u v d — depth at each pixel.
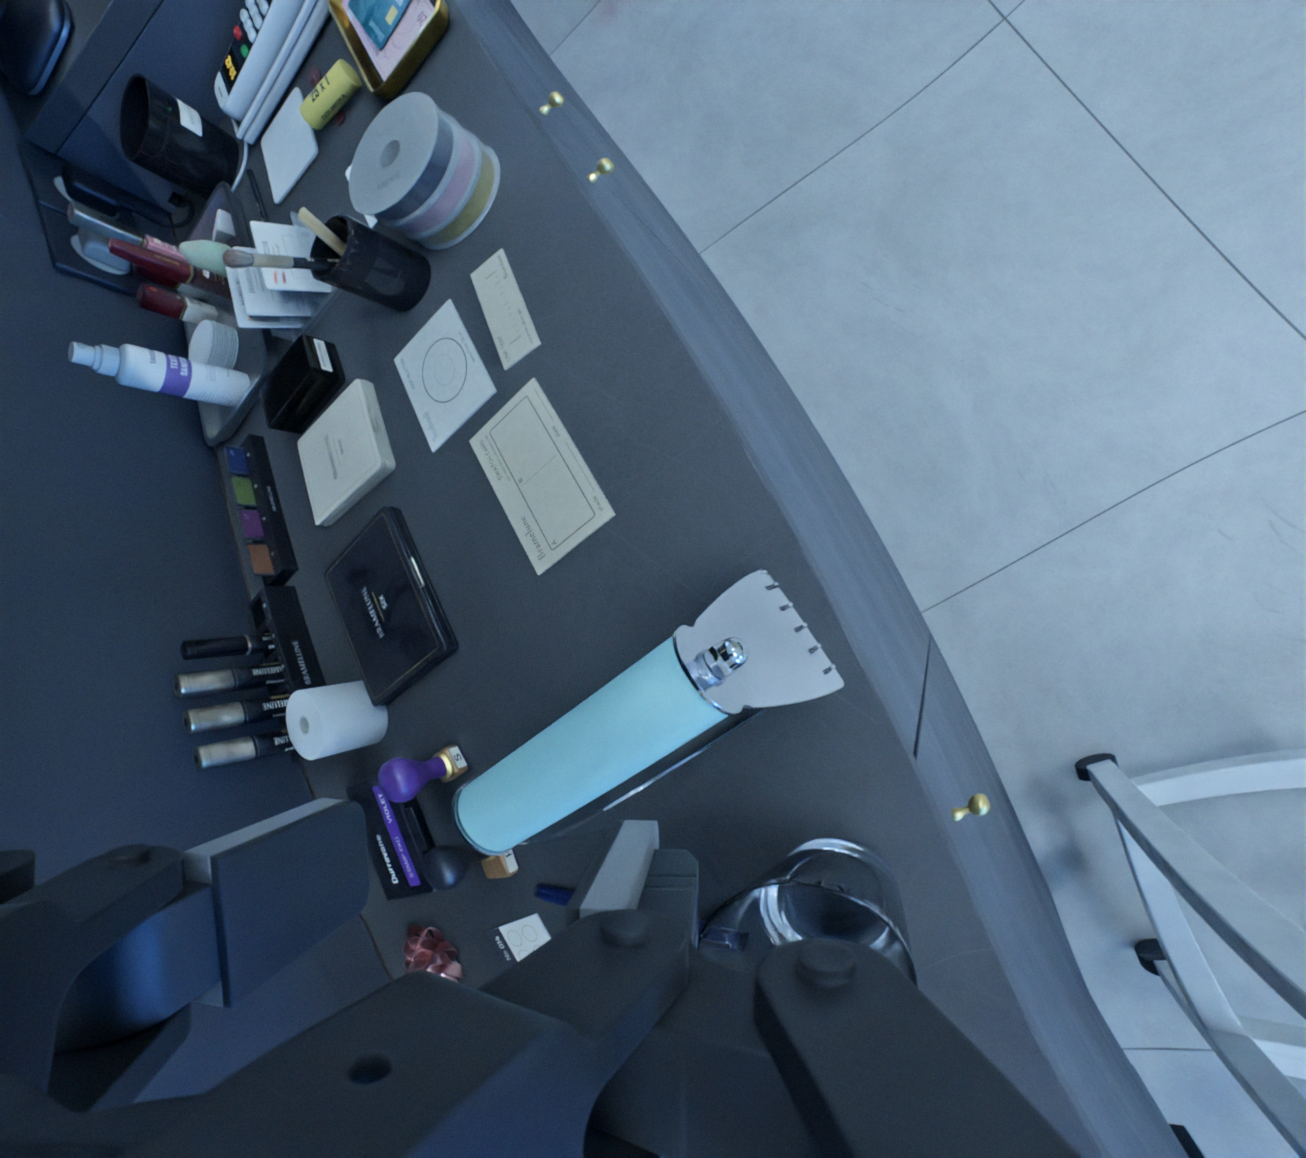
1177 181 0.821
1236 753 0.805
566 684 0.356
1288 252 0.768
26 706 0.343
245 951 0.072
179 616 0.464
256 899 0.075
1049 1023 0.290
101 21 0.492
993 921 0.284
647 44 1.285
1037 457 0.947
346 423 0.432
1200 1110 0.842
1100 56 0.865
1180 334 0.825
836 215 1.097
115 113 0.542
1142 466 0.861
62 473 0.427
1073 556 0.923
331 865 0.094
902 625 0.567
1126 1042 0.879
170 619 0.456
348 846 0.100
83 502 0.432
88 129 0.545
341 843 0.098
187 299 0.544
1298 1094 0.610
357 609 0.427
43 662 0.362
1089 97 0.871
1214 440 0.809
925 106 0.994
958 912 0.251
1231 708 0.807
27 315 0.460
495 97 0.377
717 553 0.309
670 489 0.321
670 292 0.412
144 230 0.609
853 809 0.277
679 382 0.316
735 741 0.307
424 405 0.407
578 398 0.347
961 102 0.963
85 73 0.513
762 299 1.184
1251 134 0.787
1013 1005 0.238
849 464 1.117
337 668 0.465
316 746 0.390
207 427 0.546
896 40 1.012
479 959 0.402
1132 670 0.877
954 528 1.026
